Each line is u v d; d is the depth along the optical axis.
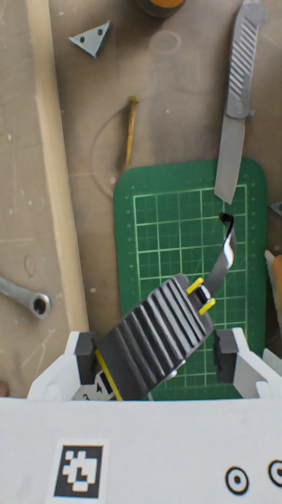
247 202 0.310
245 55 0.281
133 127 0.302
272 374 0.126
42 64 0.256
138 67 0.296
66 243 0.283
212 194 0.311
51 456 0.096
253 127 0.300
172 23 0.287
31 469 0.093
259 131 0.300
